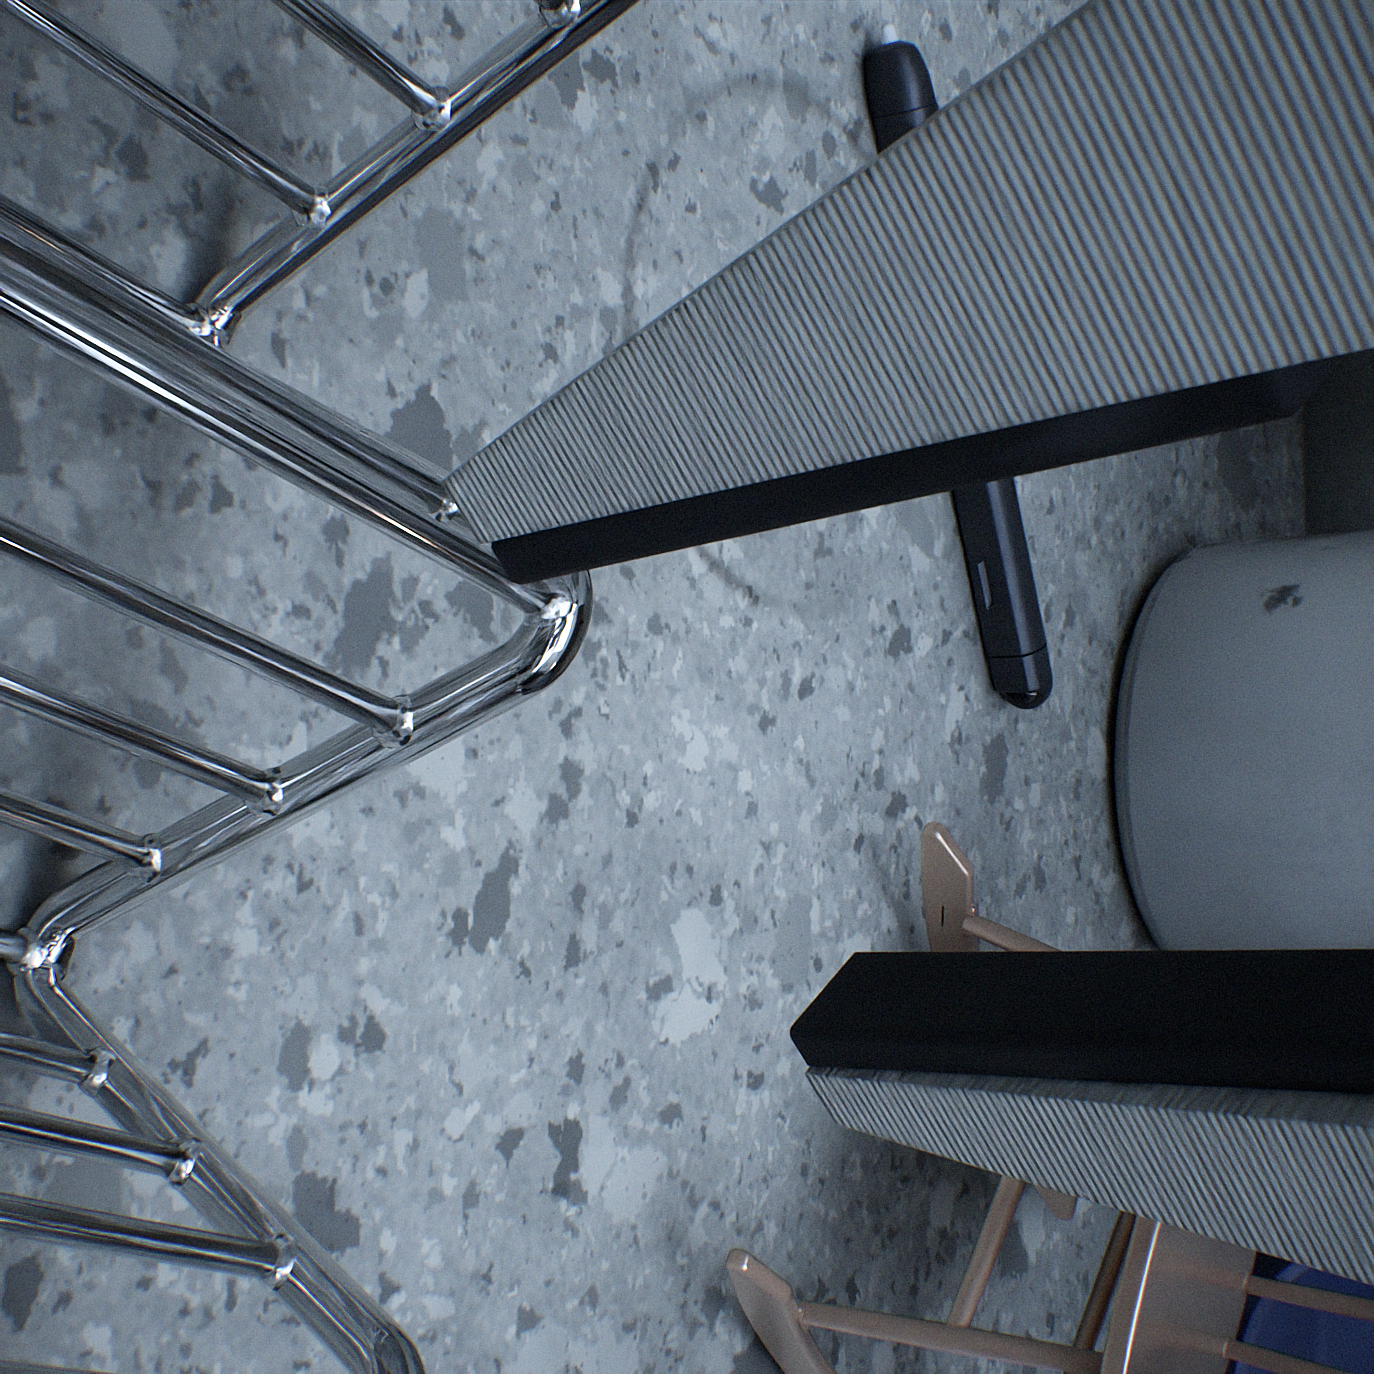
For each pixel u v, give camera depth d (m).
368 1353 0.152
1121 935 0.375
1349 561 0.362
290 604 0.220
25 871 0.193
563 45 0.191
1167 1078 0.069
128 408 0.204
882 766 0.312
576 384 0.065
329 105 0.225
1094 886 0.366
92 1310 0.198
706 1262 0.275
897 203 0.053
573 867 0.256
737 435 0.062
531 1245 0.248
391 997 0.231
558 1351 0.252
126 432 0.203
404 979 0.232
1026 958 0.077
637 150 0.268
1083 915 0.363
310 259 0.204
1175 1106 0.068
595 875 0.259
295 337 0.221
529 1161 0.248
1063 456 0.056
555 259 0.255
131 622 0.204
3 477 0.192
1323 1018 0.065
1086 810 0.364
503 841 0.246
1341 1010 0.065
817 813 0.298
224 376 0.157
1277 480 0.437
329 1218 0.223
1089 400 0.053
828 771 0.300
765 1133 0.287
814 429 0.060
